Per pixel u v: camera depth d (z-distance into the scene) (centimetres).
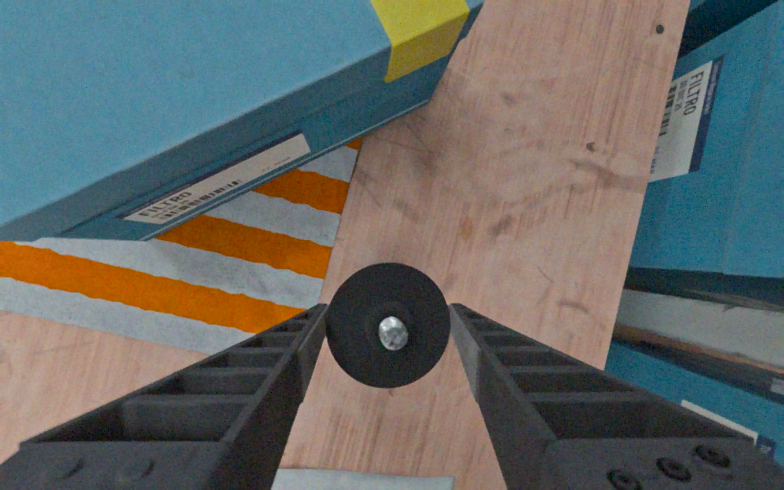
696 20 32.2
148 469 5.3
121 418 7.2
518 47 24.8
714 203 24.8
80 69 12.2
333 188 23.2
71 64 12.1
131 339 21.9
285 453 22.9
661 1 26.1
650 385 27.3
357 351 13.8
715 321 21.6
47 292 21.3
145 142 12.4
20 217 12.0
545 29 25.1
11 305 21.0
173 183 15.5
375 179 23.6
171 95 12.5
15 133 11.9
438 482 23.9
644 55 25.9
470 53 24.4
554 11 25.1
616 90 25.6
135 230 18.7
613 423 7.3
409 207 23.9
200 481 5.2
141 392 7.5
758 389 26.3
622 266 25.6
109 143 12.3
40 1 12.1
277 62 12.9
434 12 13.5
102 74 12.3
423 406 23.9
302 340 10.6
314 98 14.3
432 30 13.6
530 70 24.9
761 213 21.6
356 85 15.1
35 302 21.2
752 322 19.7
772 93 22.7
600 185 25.4
